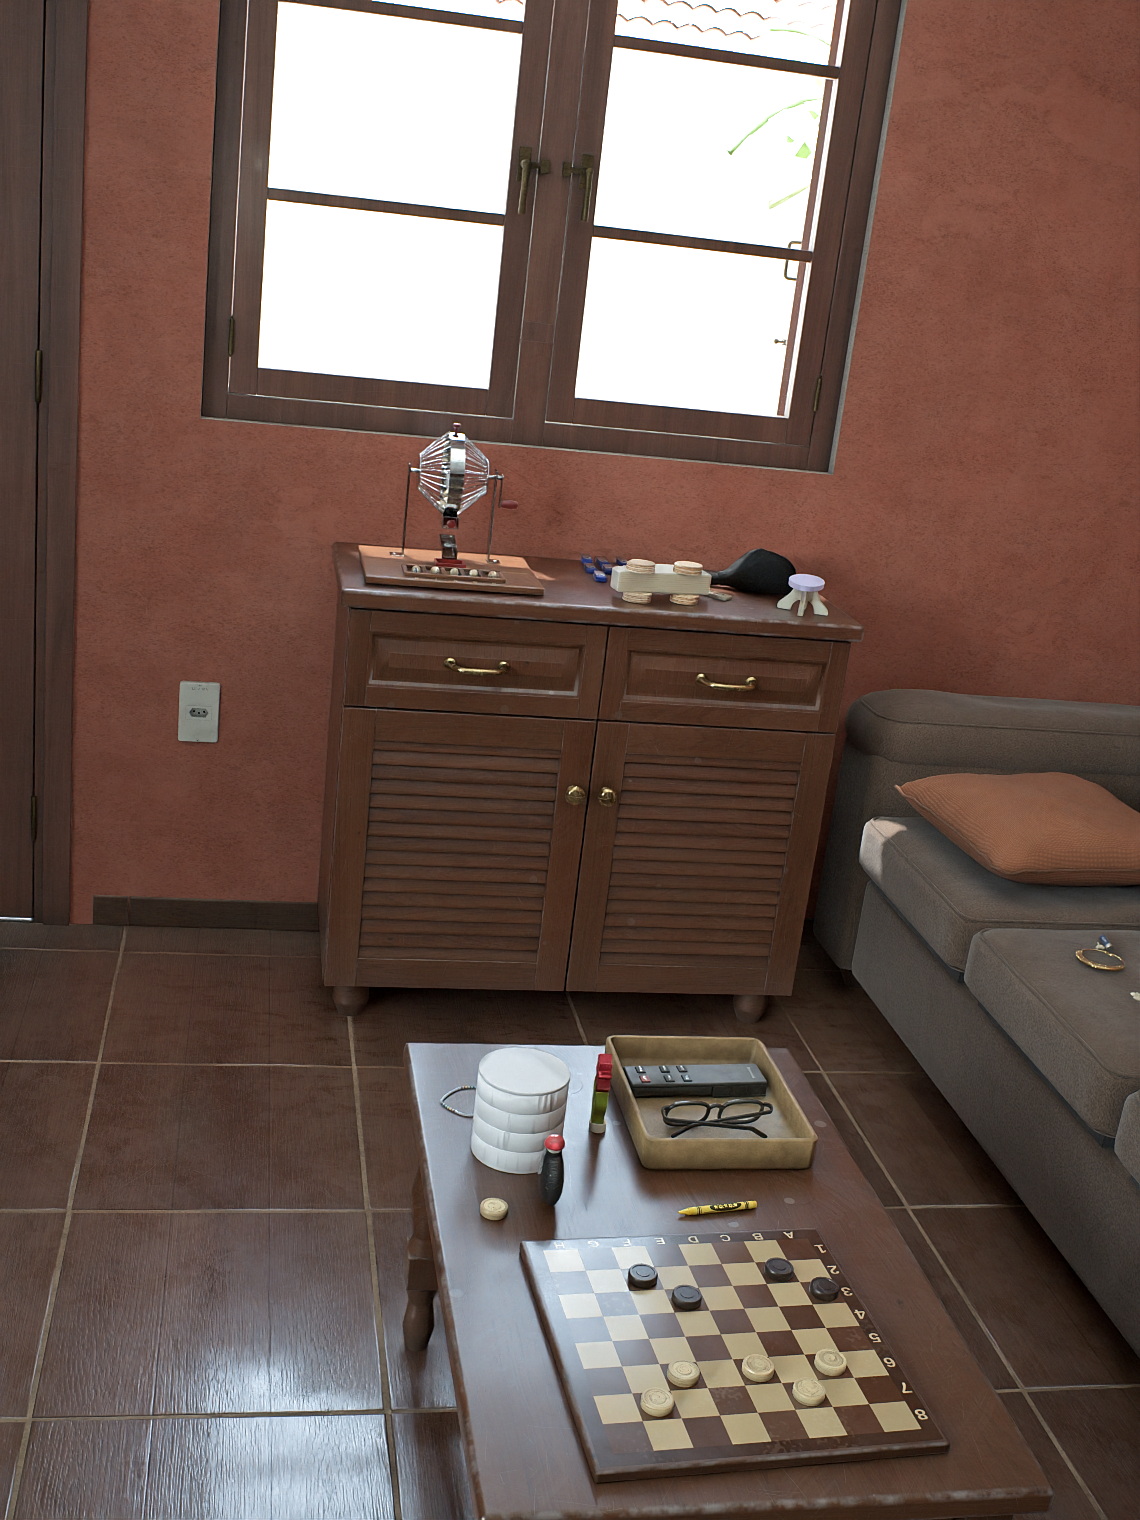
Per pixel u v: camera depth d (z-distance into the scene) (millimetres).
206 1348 2023
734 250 2972
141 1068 2653
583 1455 1335
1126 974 2397
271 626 3018
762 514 3112
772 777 2852
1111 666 3351
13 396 2805
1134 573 3291
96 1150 2413
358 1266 2219
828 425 3108
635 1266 1560
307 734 3098
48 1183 2318
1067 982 2358
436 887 2810
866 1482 1340
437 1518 1798
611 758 2782
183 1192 2337
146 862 3126
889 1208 2507
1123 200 3033
